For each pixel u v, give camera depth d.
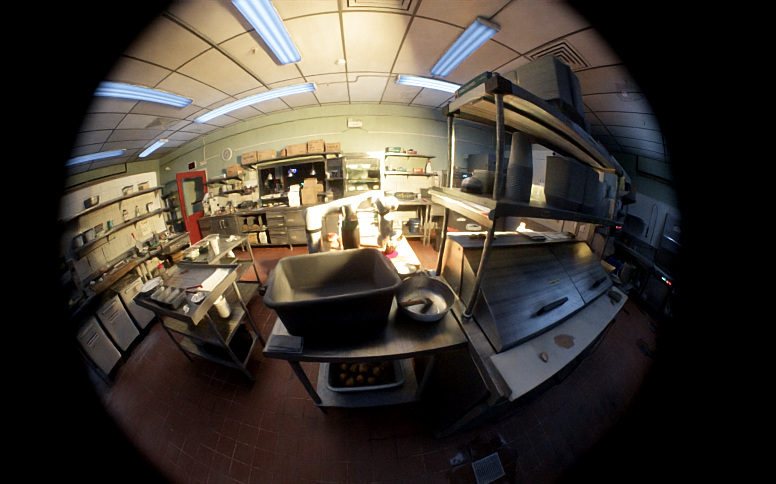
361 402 0.846
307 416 0.873
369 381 0.946
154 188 1.471
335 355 0.520
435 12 0.596
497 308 0.542
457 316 0.660
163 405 0.462
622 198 1.159
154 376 0.639
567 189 0.456
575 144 0.479
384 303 0.632
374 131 3.316
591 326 0.374
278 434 0.698
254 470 0.389
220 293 0.895
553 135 0.506
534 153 2.333
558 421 0.437
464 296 0.725
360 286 0.879
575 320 0.446
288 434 0.715
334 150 3.202
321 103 2.853
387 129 3.311
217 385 0.906
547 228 2.305
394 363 1.064
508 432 0.577
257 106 2.356
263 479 0.349
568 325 0.441
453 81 1.803
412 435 0.752
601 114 0.722
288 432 0.729
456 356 0.622
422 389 0.778
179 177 2.370
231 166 3.054
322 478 0.458
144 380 0.523
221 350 1.005
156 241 1.663
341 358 0.517
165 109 1.044
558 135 0.476
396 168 3.444
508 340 0.452
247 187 3.323
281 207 3.185
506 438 0.541
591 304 0.483
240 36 0.626
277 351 0.501
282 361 1.301
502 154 0.400
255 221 3.563
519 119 0.501
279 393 1.009
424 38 0.987
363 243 1.225
